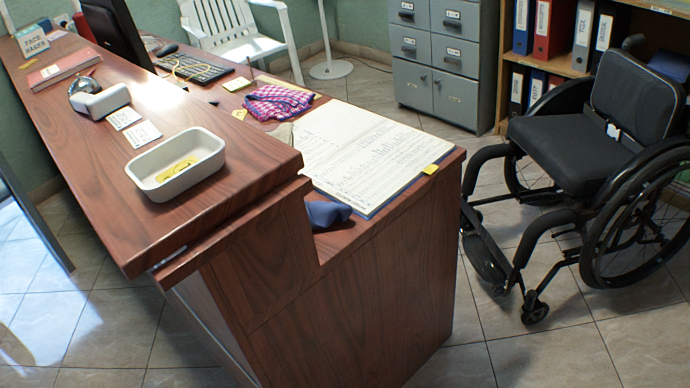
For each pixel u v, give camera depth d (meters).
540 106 1.525
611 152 1.327
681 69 1.586
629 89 1.312
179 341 1.609
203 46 2.355
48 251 2.105
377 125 1.151
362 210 0.908
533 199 1.705
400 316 1.146
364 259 0.916
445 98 2.388
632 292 1.502
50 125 0.889
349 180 0.988
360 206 0.918
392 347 1.192
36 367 1.548
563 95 1.515
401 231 0.975
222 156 0.646
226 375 1.480
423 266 1.121
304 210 0.732
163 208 0.600
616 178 1.200
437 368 1.412
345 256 0.864
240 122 0.758
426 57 2.330
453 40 2.141
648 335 1.355
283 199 0.640
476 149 2.312
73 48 1.366
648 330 1.369
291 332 0.839
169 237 0.557
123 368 1.531
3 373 1.528
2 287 1.928
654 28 1.758
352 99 2.895
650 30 1.778
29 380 1.500
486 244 1.514
